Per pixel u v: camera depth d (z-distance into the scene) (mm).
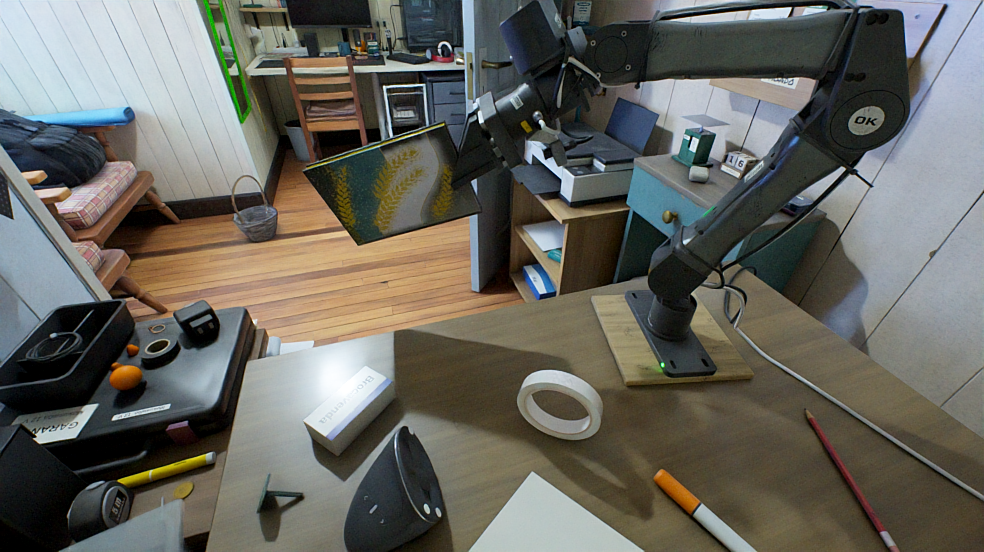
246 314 817
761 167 467
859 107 376
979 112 662
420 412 530
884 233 816
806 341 651
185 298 1828
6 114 1750
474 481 459
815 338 657
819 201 437
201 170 2305
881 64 354
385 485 399
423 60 2734
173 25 1922
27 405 621
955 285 727
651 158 1142
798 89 862
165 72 2010
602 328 665
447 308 1811
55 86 1909
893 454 496
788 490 458
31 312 738
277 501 437
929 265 757
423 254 2159
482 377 578
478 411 533
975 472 480
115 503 534
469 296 1883
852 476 473
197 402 643
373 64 2673
